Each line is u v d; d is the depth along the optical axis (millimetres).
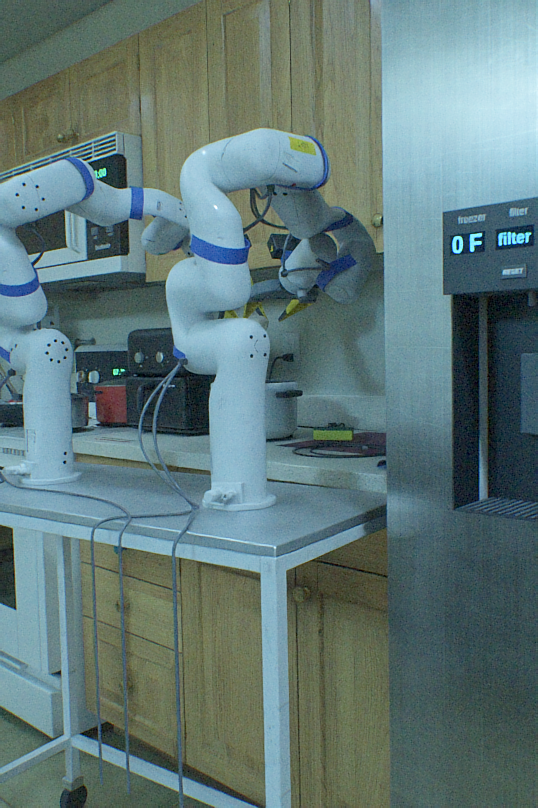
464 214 990
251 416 1253
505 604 989
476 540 1012
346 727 1576
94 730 2346
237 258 1218
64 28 3156
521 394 1036
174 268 1292
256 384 1255
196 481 1535
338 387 2293
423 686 1085
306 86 1887
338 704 1587
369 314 2198
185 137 2208
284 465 1598
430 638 1071
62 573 1872
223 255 1208
